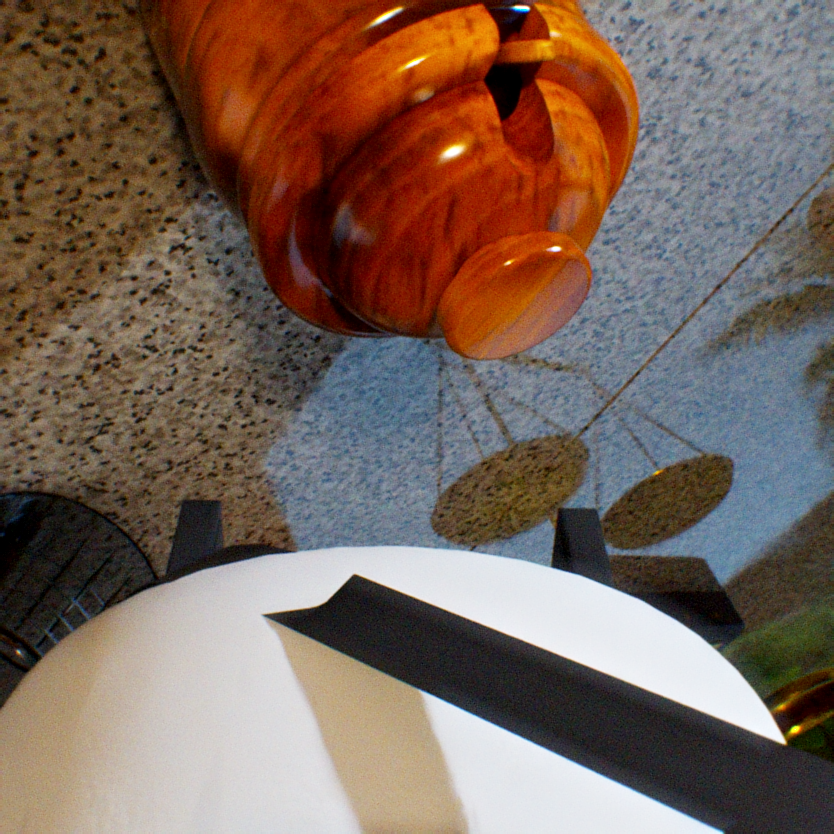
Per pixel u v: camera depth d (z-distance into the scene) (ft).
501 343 0.922
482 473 2.034
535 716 0.280
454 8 0.852
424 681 0.300
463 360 1.750
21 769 0.328
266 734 0.304
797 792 0.243
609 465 2.200
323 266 0.921
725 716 0.347
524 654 0.304
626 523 2.433
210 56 0.918
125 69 1.145
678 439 2.230
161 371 1.504
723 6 1.397
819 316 2.076
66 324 1.375
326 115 0.838
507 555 2.327
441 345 1.699
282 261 0.918
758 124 1.595
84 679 0.344
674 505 2.458
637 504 2.382
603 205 0.939
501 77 1.100
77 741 0.322
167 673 0.331
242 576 0.363
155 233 1.321
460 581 0.356
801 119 1.623
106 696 0.333
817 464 2.591
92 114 1.169
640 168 1.568
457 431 1.897
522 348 0.940
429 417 1.832
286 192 0.868
